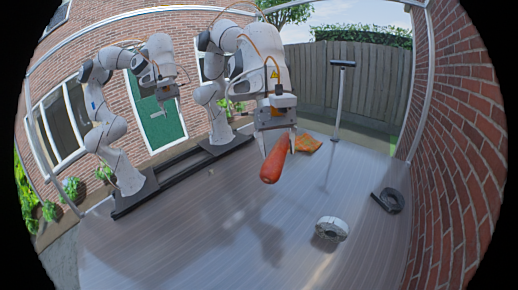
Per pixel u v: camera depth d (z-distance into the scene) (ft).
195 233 1.503
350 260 1.051
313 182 2.119
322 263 1.104
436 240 0.665
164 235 1.433
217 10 2.256
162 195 2.053
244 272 1.114
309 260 1.160
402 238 1.016
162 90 1.204
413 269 0.784
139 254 1.123
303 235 1.421
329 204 1.732
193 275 1.048
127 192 1.783
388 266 0.825
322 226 1.263
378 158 2.400
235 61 0.938
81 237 0.917
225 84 2.617
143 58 1.014
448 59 0.738
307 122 11.272
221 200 1.965
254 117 0.937
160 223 1.585
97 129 1.243
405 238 0.996
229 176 2.407
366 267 0.924
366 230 1.290
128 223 1.492
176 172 2.584
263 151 0.973
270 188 2.107
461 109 0.650
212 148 2.973
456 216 0.470
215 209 1.829
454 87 0.768
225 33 1.255
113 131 1.458
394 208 1.333
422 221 1.248
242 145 3.224
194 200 1.972
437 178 1.232
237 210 1.805
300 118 12.148
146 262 1.059
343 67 2.292
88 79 0.961
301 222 1.570
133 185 1.848
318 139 3.253
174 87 1.281
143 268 0.980
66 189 2.937
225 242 1.414
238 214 1.749
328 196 1.849
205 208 1.845
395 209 1.314
